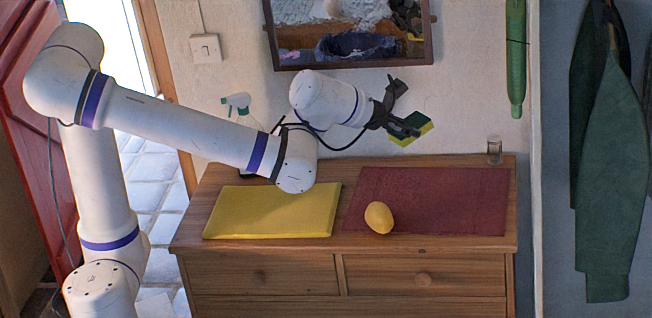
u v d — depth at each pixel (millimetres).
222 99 2725
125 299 2387
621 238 2292
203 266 2636
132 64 5298
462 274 2511
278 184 2189
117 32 5255
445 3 2588
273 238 2577
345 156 2905
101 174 2360
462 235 2483
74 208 4141
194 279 2667
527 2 2452
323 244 2526
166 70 2839
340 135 2867
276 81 2801
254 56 2767
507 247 2425
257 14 2693
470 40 2636
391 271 2543
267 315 2698
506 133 2775
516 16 2326
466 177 2700
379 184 2726
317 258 2558
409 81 2733
